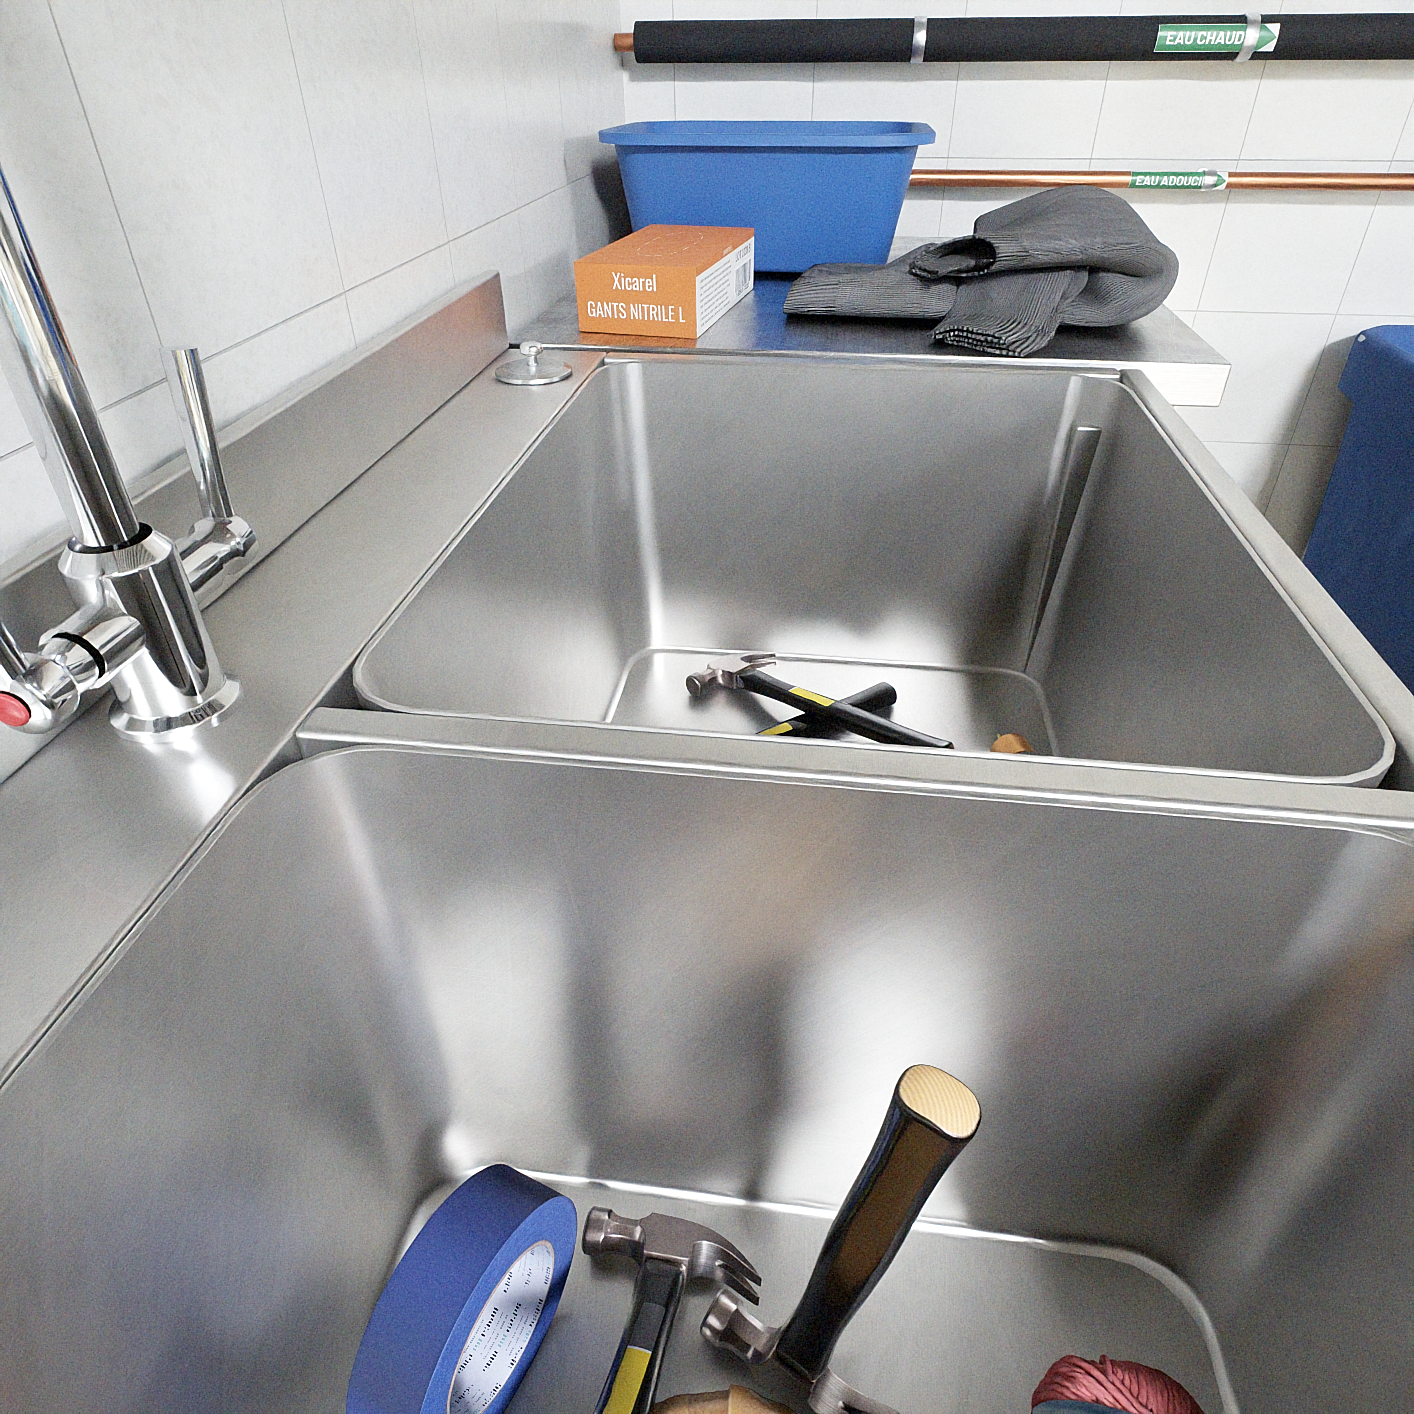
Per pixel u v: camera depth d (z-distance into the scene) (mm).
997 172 1317
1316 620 476
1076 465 852
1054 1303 497
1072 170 1309
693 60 1285
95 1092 298
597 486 864
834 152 1068
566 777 390
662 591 998
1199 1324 489
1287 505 1583
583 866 416
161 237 474
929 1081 292
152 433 478
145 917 319
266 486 534
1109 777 375
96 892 327
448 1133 536
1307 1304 411
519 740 397
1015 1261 515
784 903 412
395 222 715
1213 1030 418
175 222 483
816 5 1282
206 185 504
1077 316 939
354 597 500
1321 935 379
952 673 992
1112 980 410
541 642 722
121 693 391
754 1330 468
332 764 394
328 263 627
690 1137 518
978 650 985
